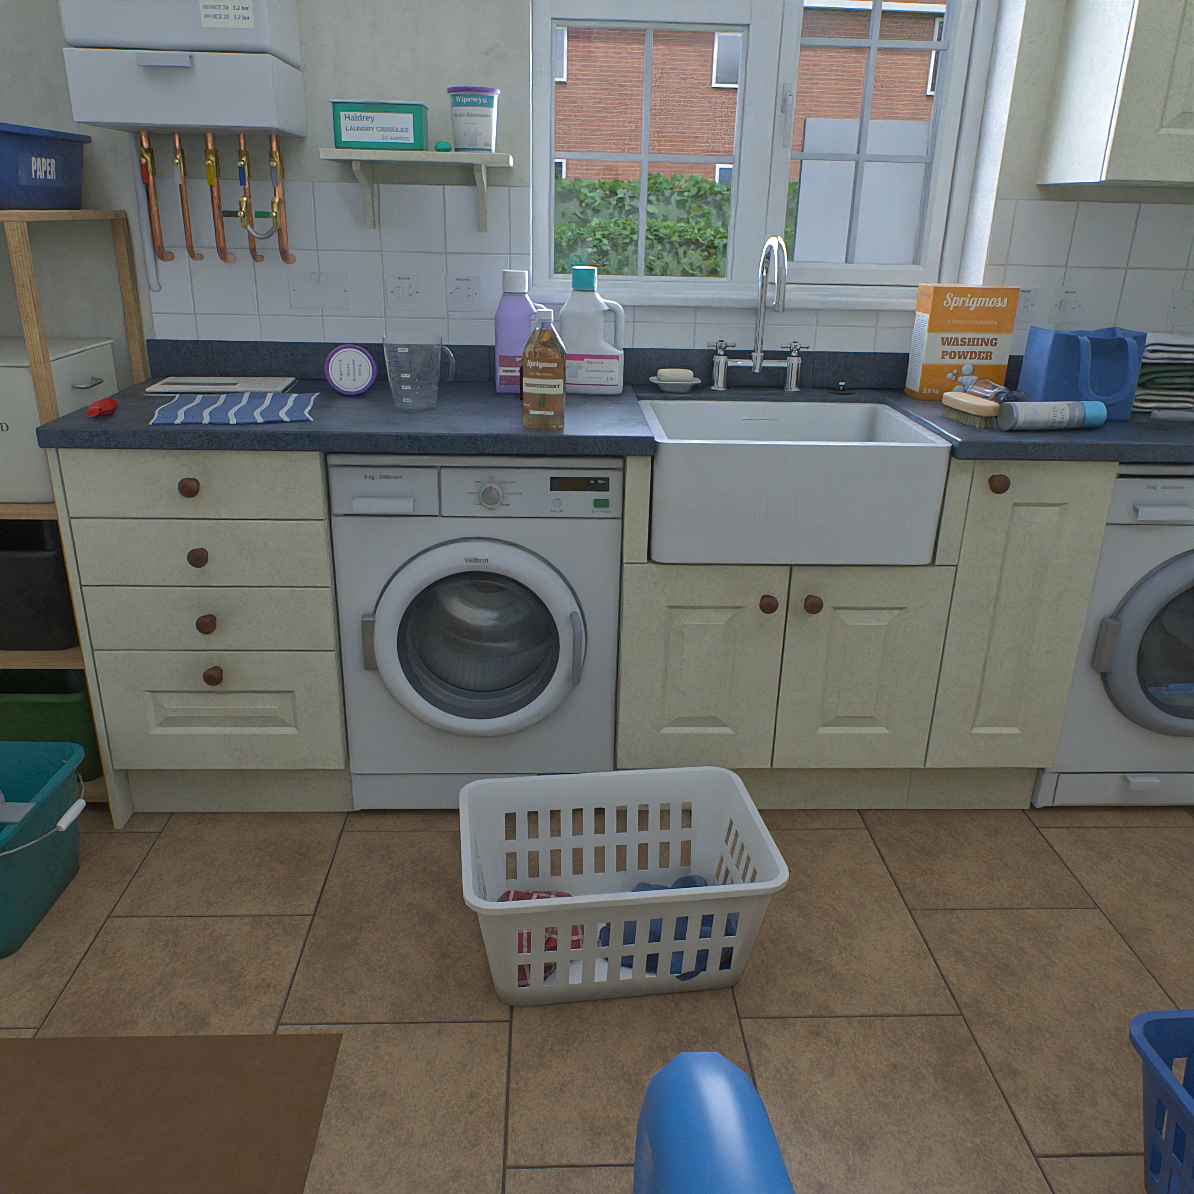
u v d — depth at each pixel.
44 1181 1.438
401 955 1.895
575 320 2.294
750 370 2.449
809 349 2.491
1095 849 2.265
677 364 2.485
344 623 2.133
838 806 2.388
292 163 2.296
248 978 1.830
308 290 2.390
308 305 2.402
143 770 2.271
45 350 1.940
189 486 1.934
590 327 2.298
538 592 2.080
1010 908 2.070
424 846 2.217
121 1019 1.732
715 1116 0.210
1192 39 1.996
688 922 1.729
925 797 2.386
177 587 2.049
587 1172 1.478
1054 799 2.377
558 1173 1.475
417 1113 1.567
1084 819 2.377
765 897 1.728
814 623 2.137
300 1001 1.780
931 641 2.165
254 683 2.133
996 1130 1.562
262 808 2.321
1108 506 2.069
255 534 2.014
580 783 2.010
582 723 2.245
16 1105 1.557
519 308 2.276
